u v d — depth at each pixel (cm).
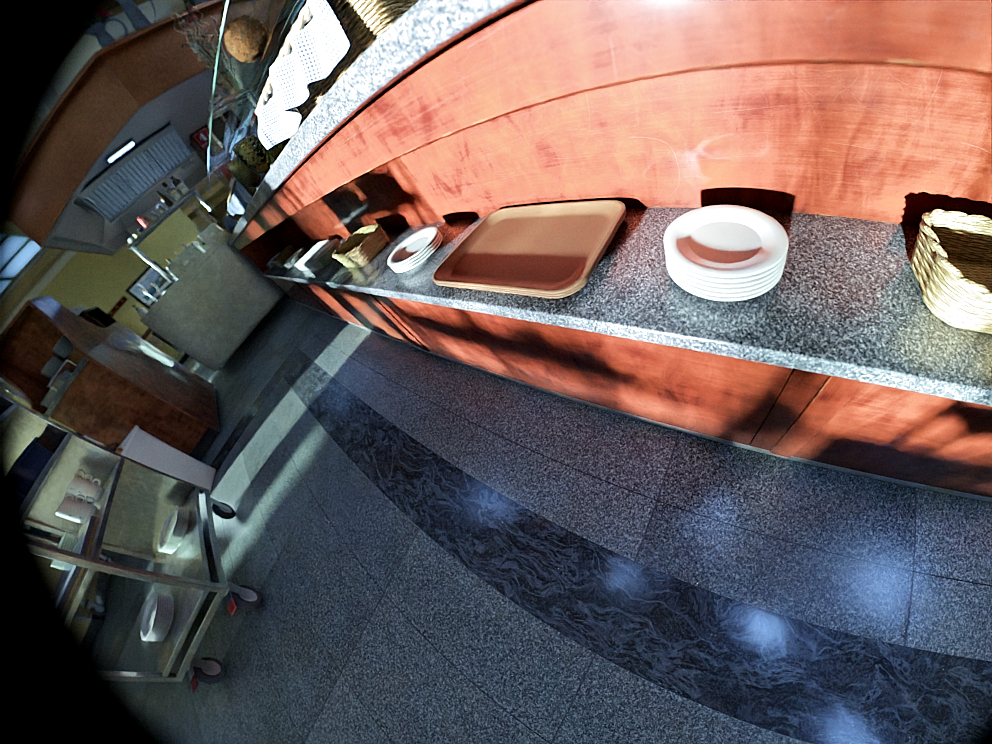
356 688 49.9
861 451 44.2
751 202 48.6
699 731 33.5
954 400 25.4
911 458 38.3
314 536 84.4
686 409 61.5
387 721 43.8
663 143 47.5
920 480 41.8
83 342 84.5
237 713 43.6
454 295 61.7
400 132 32.1
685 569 54.3
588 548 63.2
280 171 46.7
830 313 32.5
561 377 77.5
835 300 33.2
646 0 14.3
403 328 109.9
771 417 49.3
